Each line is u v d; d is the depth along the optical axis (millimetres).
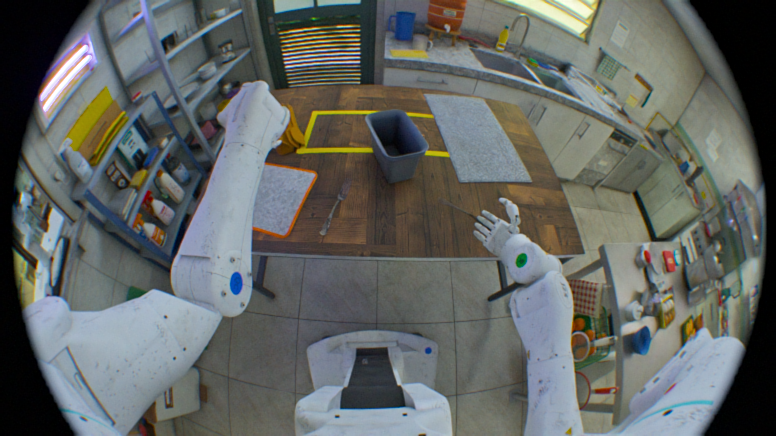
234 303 246
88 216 449
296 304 1304
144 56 559
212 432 805
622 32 751
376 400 334
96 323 63
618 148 1372
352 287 1381
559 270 377
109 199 612
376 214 684
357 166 764
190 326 164
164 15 515
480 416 1032
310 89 995
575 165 1636
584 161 1573
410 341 933
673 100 974
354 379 471
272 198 684
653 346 426
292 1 1079
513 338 1267
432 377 842
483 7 1056
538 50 1269
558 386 230
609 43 928
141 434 368
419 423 174
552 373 248
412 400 265
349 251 626
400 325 1293
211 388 968
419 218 686
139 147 735
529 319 328
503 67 1331
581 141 1388
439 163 794
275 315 1259
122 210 579
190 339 158
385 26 1268
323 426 157
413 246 644
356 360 654
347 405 320
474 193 744
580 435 50
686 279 537
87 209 404
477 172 784
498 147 861
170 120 794
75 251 321
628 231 1745
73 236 324
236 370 1063
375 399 337
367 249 632
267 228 636
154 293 152
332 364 845
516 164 825
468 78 1112
